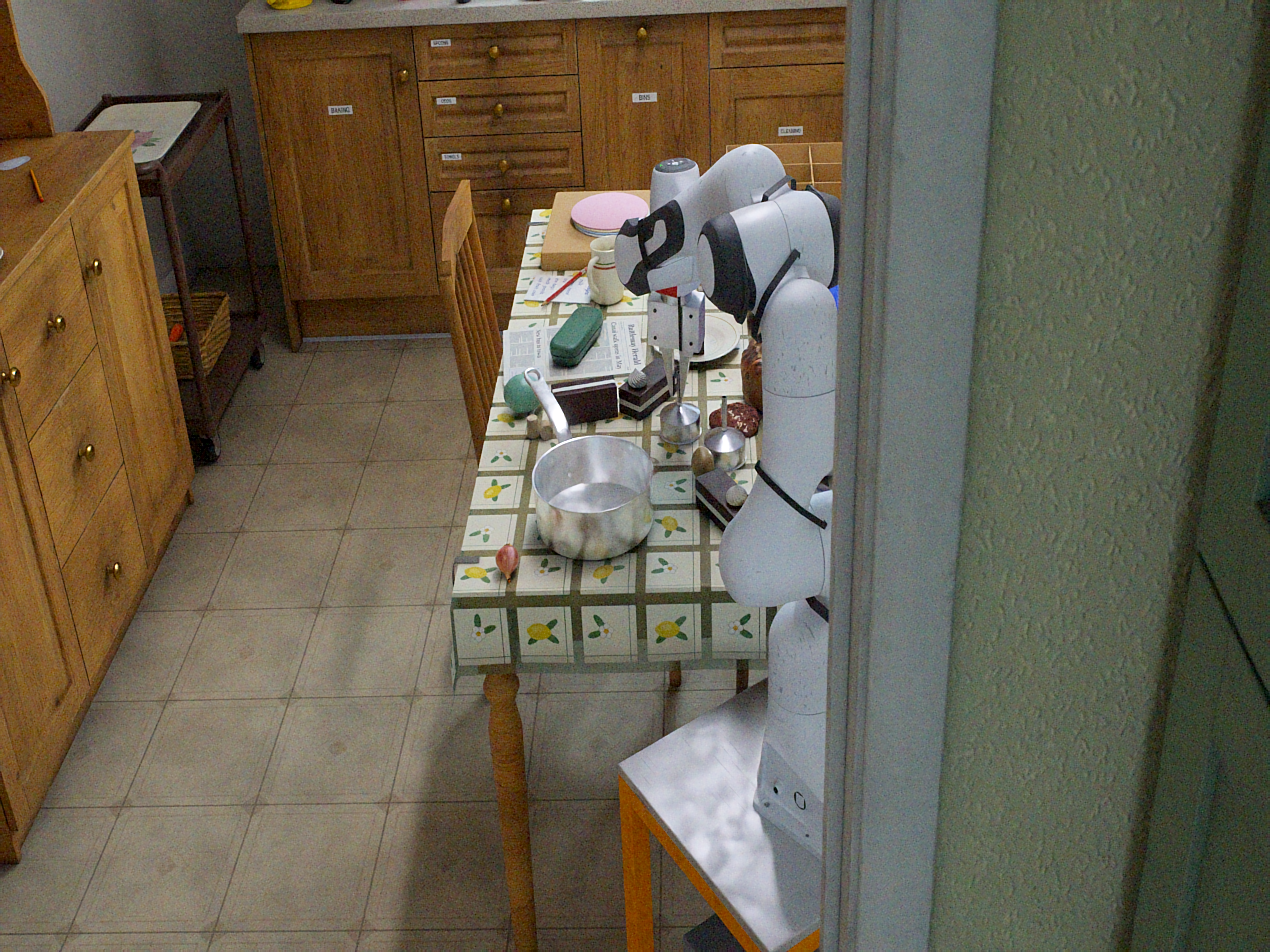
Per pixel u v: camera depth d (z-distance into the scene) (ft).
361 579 11.577
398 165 13.841
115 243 10.871
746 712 7.004
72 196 10.113
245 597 11.465
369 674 10.634
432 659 10.734
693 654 7.082
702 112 13.482
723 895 6.112
